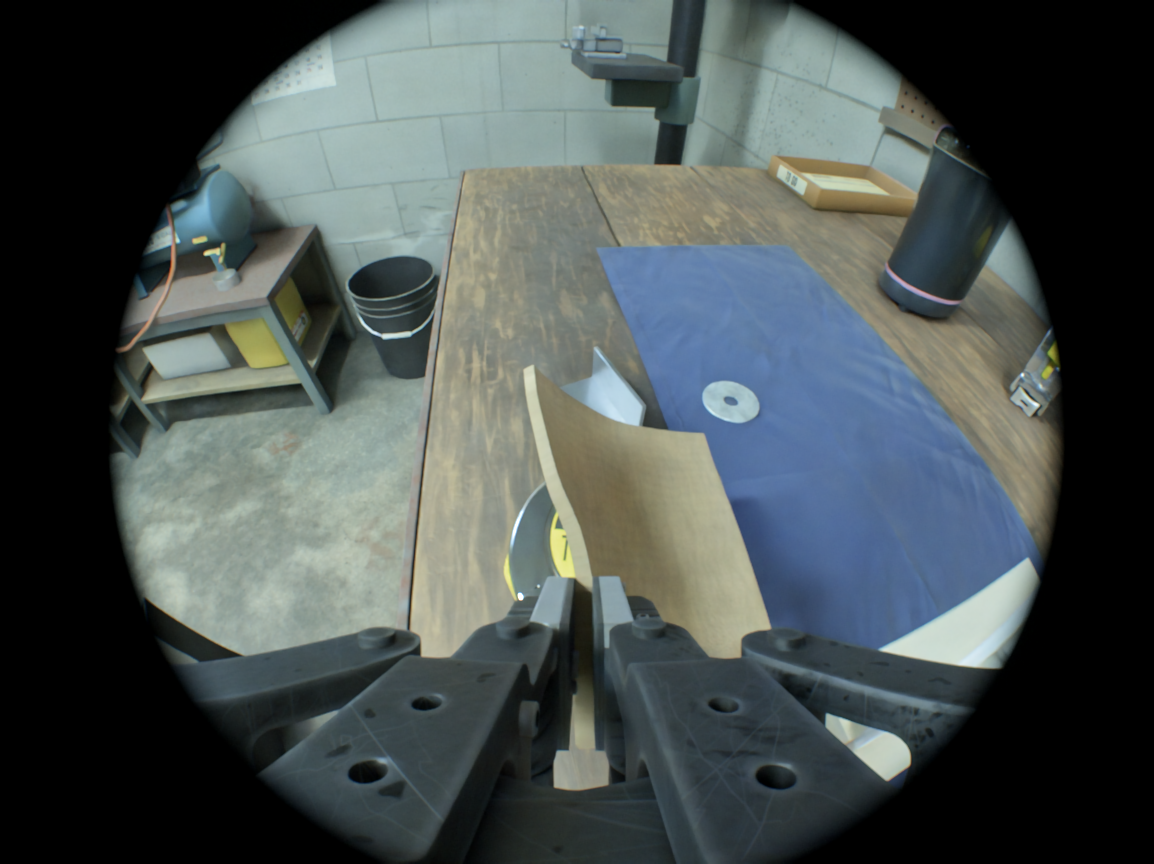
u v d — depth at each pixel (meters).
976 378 0.313
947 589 0.194
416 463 0.242
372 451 1.354
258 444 1.354
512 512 0.221
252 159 1.170
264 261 1.206
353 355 1.669
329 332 1.492
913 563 0.204
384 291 1.542
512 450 0.248
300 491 1.242
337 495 1.240
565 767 0.149
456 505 0.223
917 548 0.209
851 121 0.675
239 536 1.129
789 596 0.193
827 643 0.053
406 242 1.513
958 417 0.281
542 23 1.061
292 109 1.093
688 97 0.867
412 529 0.215
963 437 0.264
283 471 1.287
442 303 0.351
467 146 1.301
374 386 1.553
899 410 0.279
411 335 1.432
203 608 0.980
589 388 0.279
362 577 1.079
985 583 0.195
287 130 1.137
